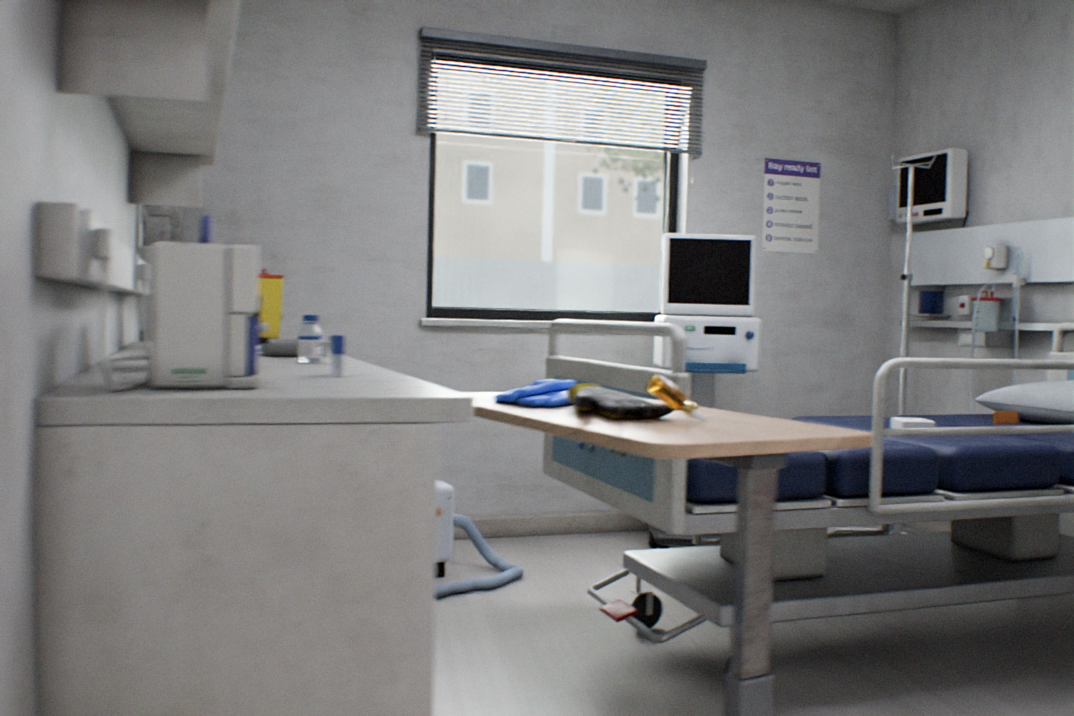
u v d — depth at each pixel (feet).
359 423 4.329
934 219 15.221
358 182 13.996
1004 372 14.424
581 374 9.714
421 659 4.468
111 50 4.521
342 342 5.565
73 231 3.918
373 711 4.411
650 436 4.423
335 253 13.950
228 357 4.528
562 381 6.153
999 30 14.510
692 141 15.594
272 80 13.548
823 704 8.648
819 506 8.459
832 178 16.440
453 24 14.296
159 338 4.428
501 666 9.434
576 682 9.066
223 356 4.522
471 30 14.384
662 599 11.832
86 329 5.837
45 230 3.885
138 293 8.949
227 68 6.056
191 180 9.593
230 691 4.209
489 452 14.823
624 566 10.557
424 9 14.152
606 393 5.479
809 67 16.190
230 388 4.540
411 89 14.158
